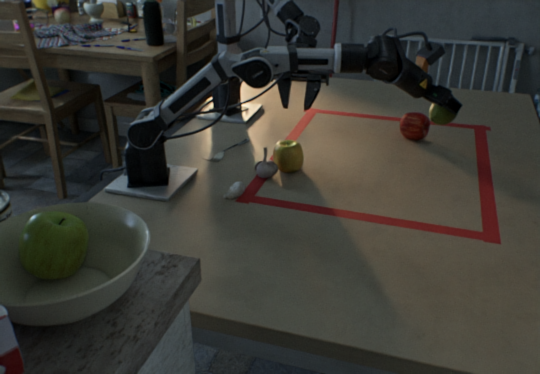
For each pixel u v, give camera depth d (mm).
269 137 1476
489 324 823
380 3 2616
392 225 1073
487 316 839
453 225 1075
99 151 3207
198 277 706
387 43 1059
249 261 963
